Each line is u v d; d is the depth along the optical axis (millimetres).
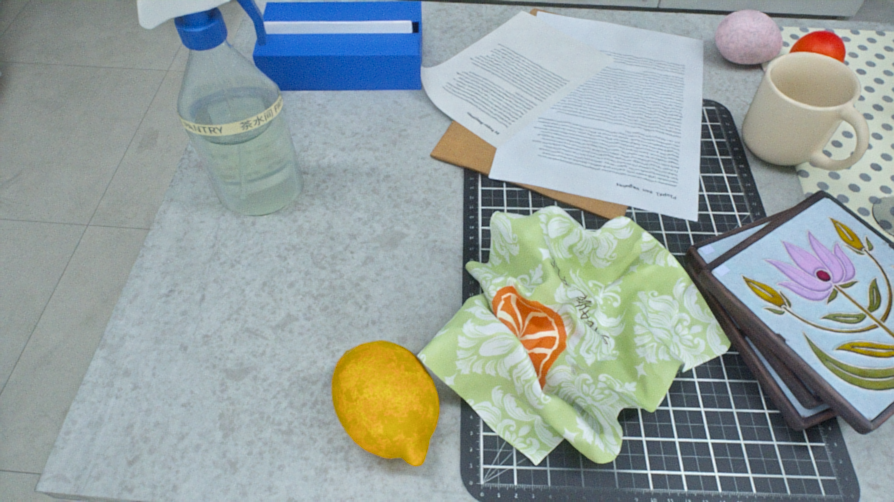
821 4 1852
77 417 492
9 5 2073
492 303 493
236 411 494
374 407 425
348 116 689
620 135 658
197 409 495
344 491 459
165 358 521
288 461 471
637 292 538
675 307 523
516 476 461
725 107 689
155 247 588
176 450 477
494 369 470
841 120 580
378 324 539
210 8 445
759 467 464
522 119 671
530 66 728
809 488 455
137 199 1583
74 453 476
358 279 565
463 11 801
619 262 524
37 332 1365
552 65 728
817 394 454
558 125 664
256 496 457
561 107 681
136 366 517
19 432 1236
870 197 615
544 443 472
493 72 722
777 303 485
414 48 678
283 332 535
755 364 499
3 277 1449
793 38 762
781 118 585
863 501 452
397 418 425
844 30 770
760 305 484
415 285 561
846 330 472
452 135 662
